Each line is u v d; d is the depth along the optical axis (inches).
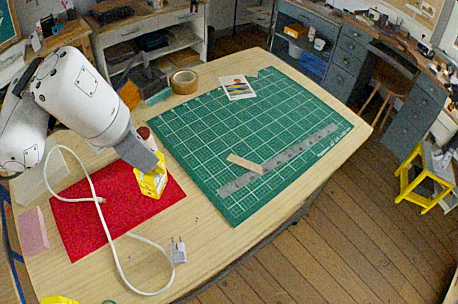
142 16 64.59
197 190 25.82
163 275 20.11
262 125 31.90
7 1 41.54
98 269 19.64
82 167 26.25
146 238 22.19
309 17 77.44
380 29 62.16
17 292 16.00
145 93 12.39
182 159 27.99
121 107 11.71
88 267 19.58
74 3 62.75
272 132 31.25
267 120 32.53
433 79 48.96
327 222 60.52
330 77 84.66
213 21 109.37
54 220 22.03
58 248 20.19
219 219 23.95
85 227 21.95
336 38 73.45
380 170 71.91
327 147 30.27
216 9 104.93
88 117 9.84
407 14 60.16
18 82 8.26
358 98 93.74
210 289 49.43
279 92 36.47
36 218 20.45
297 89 37.35
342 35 70.76
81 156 27.52
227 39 117.78
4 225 21.04
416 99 58.41
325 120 33.38
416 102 58.85
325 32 75.74
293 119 32.99
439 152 51.18
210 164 27.77
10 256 18.90
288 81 38.51
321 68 97.02
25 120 8.11
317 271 52.29
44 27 50.06
